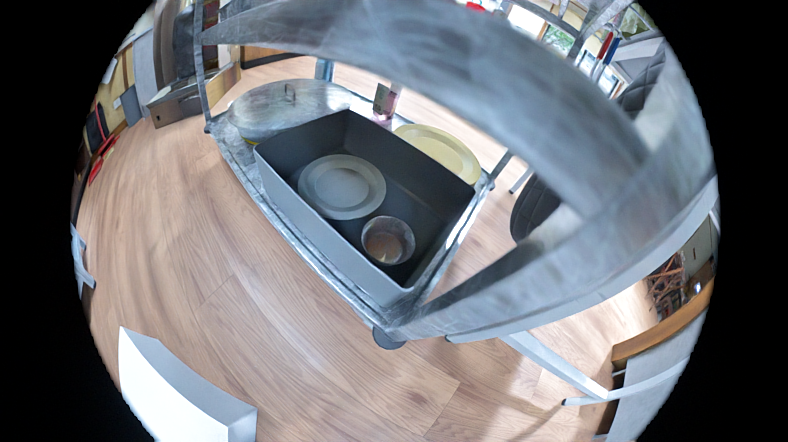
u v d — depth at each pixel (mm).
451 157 519
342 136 449
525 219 153
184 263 344
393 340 264
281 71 1237
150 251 293
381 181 416
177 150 528
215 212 464
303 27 55
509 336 281
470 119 50
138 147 423
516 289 71
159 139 516
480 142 1181
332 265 308
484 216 762
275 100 427
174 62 447
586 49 1226
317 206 341
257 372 287
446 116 1281
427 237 385
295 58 1558
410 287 218
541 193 139
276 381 292
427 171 381
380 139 402
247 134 382
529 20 1548
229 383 239
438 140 555
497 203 840
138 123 498
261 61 1294
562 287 55
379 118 621
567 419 284
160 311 233
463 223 437
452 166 494
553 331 525
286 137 314
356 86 1238
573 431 230
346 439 249
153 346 138
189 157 533
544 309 208
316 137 381
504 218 794
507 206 853
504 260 87
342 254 247
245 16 63
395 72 52
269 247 469
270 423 218
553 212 119
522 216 160
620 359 390
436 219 418
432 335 157
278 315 383
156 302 237
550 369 261
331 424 266
